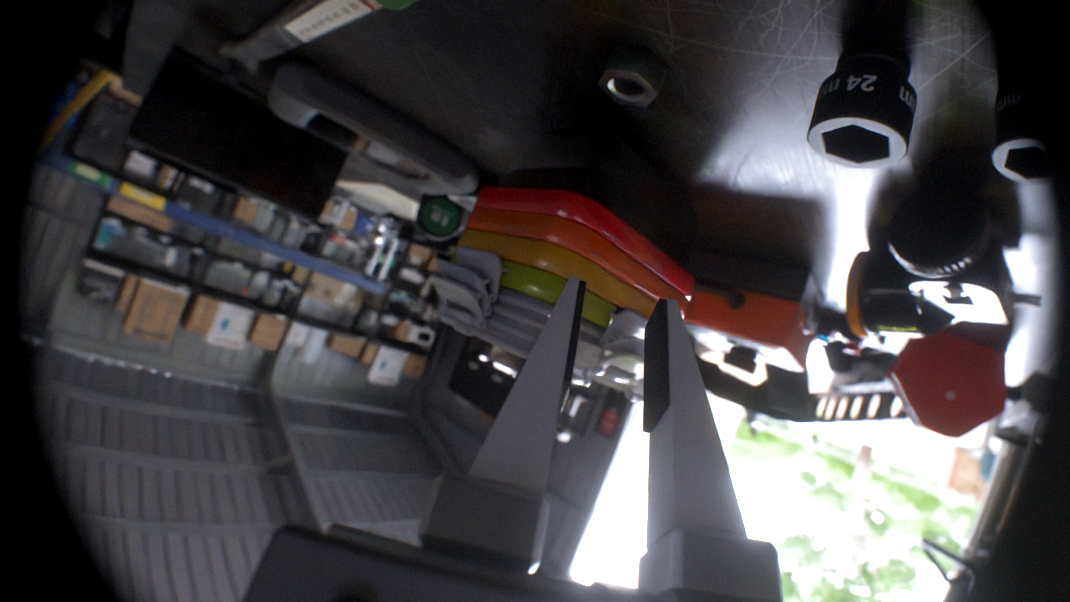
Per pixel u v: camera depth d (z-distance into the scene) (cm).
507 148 44.3
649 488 9.6
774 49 19.1
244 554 413.1
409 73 35.9
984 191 21.0
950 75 15.7
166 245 467.3
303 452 604.9
